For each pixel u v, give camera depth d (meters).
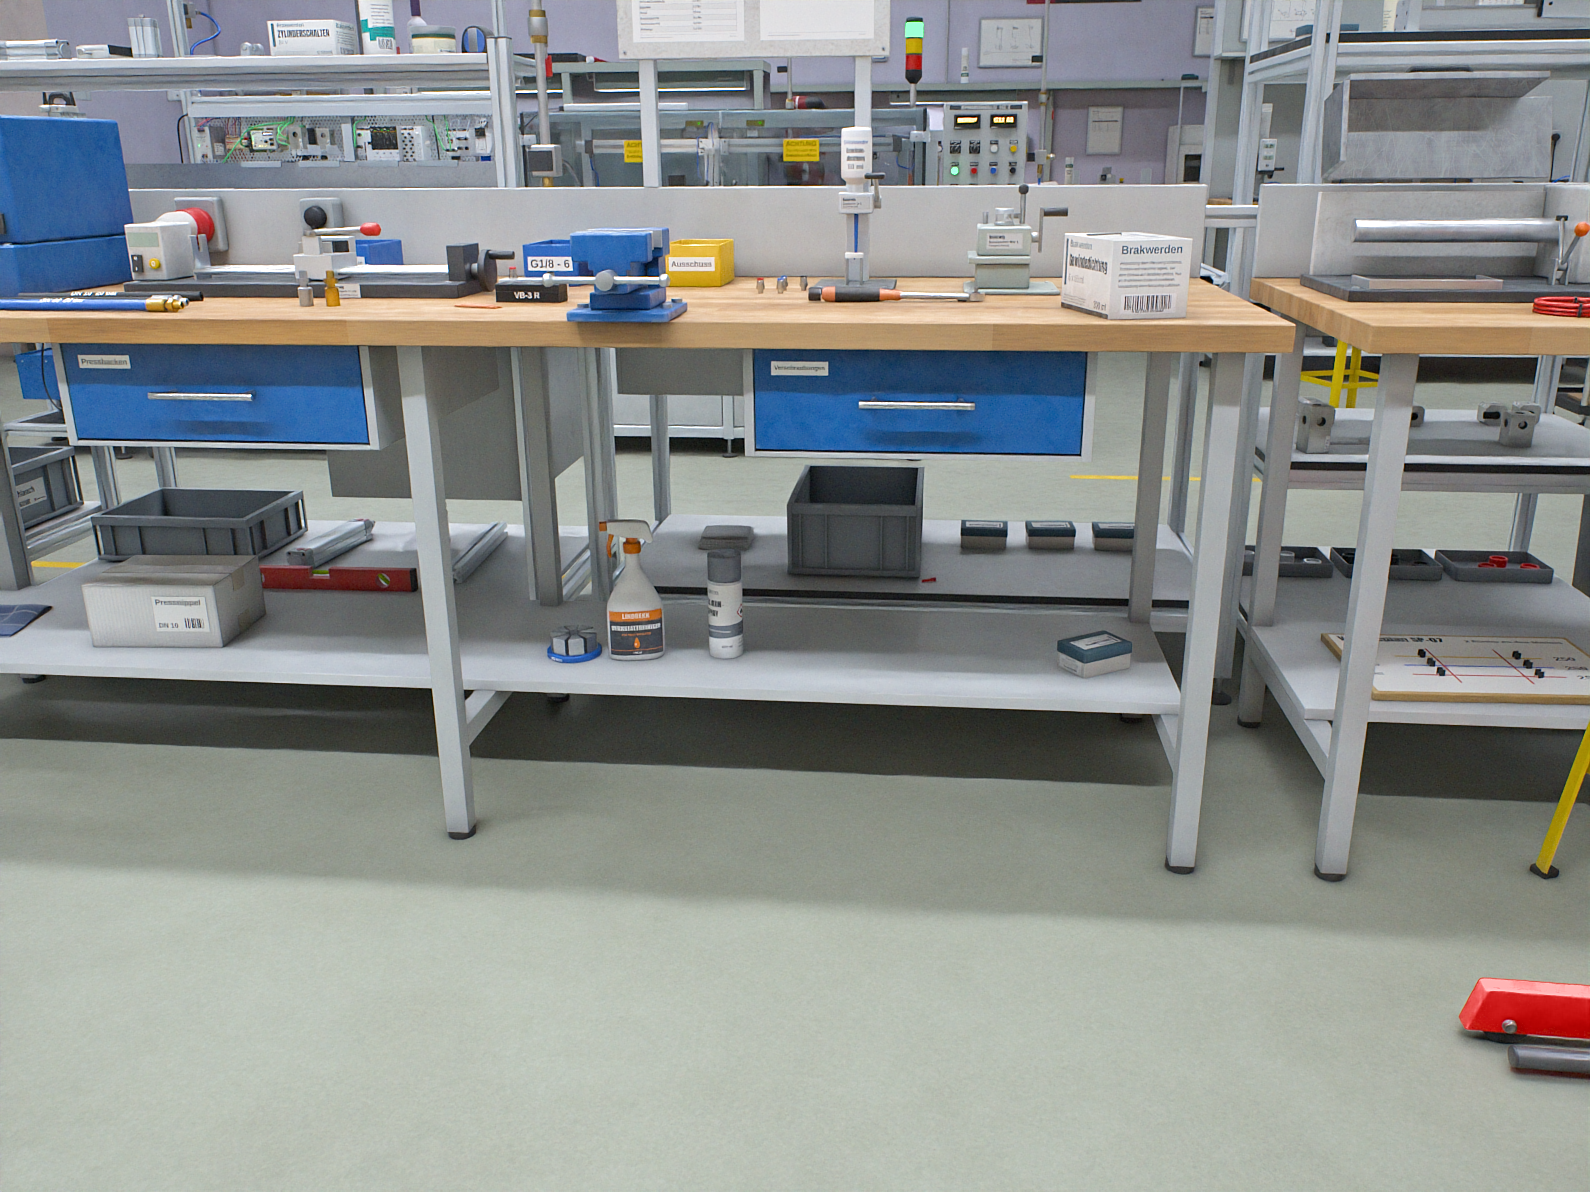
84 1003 1.823
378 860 2.191
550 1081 1.662
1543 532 4.039
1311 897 2.063
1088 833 2.262
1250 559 3.196
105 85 2.810
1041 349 1.834
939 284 2.381
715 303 2.094
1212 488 1.930
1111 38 9.206
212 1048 1.729
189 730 2.697
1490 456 2.713
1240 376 1.875
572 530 3.470
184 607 2.502
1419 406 3.000
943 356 1.900
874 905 2.049
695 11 2.400
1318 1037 1.735
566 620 2.668
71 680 2.962
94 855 2.213
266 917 2.028
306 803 2.387
